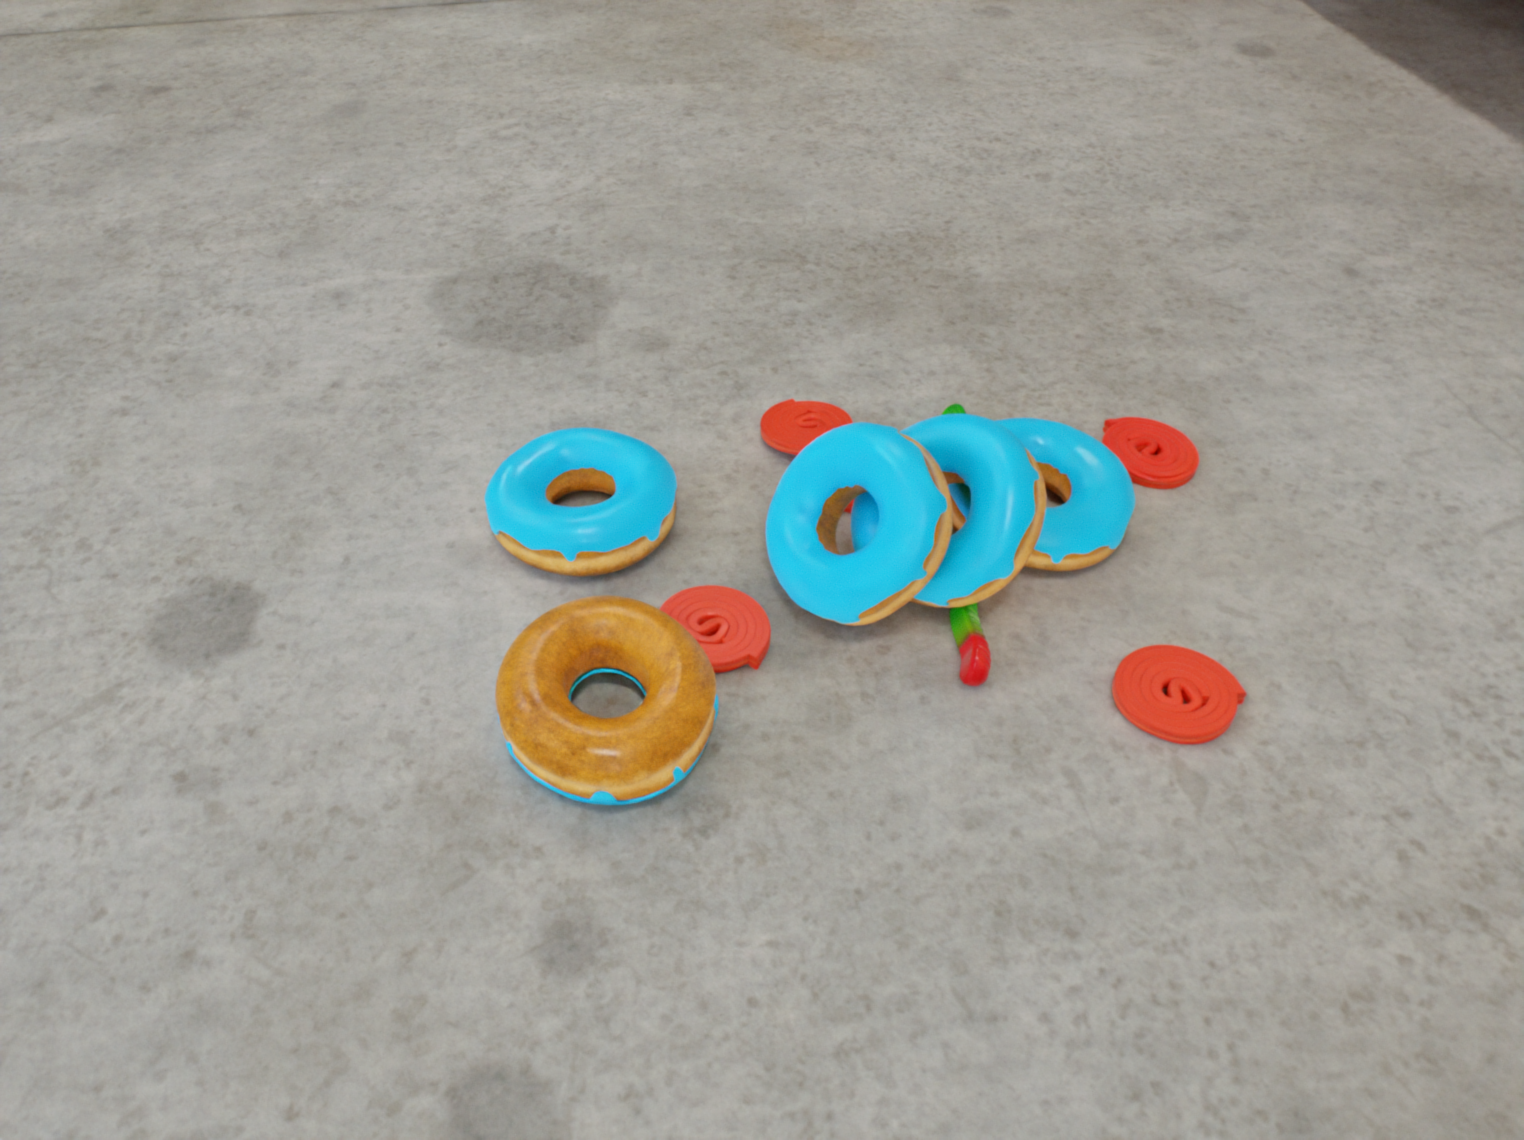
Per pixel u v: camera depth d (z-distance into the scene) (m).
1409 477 0.629
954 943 0.441
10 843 0.487
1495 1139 0.384
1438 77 1.022
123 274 0.839
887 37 1.135
